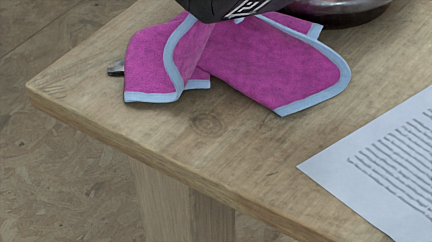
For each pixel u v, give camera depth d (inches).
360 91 21.45
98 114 20.93
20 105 64.88
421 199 19.16
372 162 19.90
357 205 19.07
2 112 64.40
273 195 19.29
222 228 29.72
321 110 21.02
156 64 21.25
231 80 20.97
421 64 22.11
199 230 27.70
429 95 21.31
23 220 57.74
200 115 20.91
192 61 20.03
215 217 28.29
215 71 21.05
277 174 19.69
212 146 20.25
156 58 21.30
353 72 21.90
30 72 67.26
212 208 27.45
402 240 18.42
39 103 21.96
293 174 19.69
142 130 20.59
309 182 19.54
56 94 21.38
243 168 19.81
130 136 20.49
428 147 20.20
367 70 21.95
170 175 20.80
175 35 19.19
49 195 59.18
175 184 25.09
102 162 61.17
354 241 18.45
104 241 56.64
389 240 18.46
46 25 70.98
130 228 57.36
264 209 19.30
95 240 56.69
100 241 56.64
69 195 59.19
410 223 18.68
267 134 20.50
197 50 20.00
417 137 20.41
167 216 27.59
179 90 20.11
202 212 26.85
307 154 20.09
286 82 21.26
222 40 21.64
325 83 21.33
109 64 22.10
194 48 19.86
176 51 19.39
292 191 19.36
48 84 21.62
